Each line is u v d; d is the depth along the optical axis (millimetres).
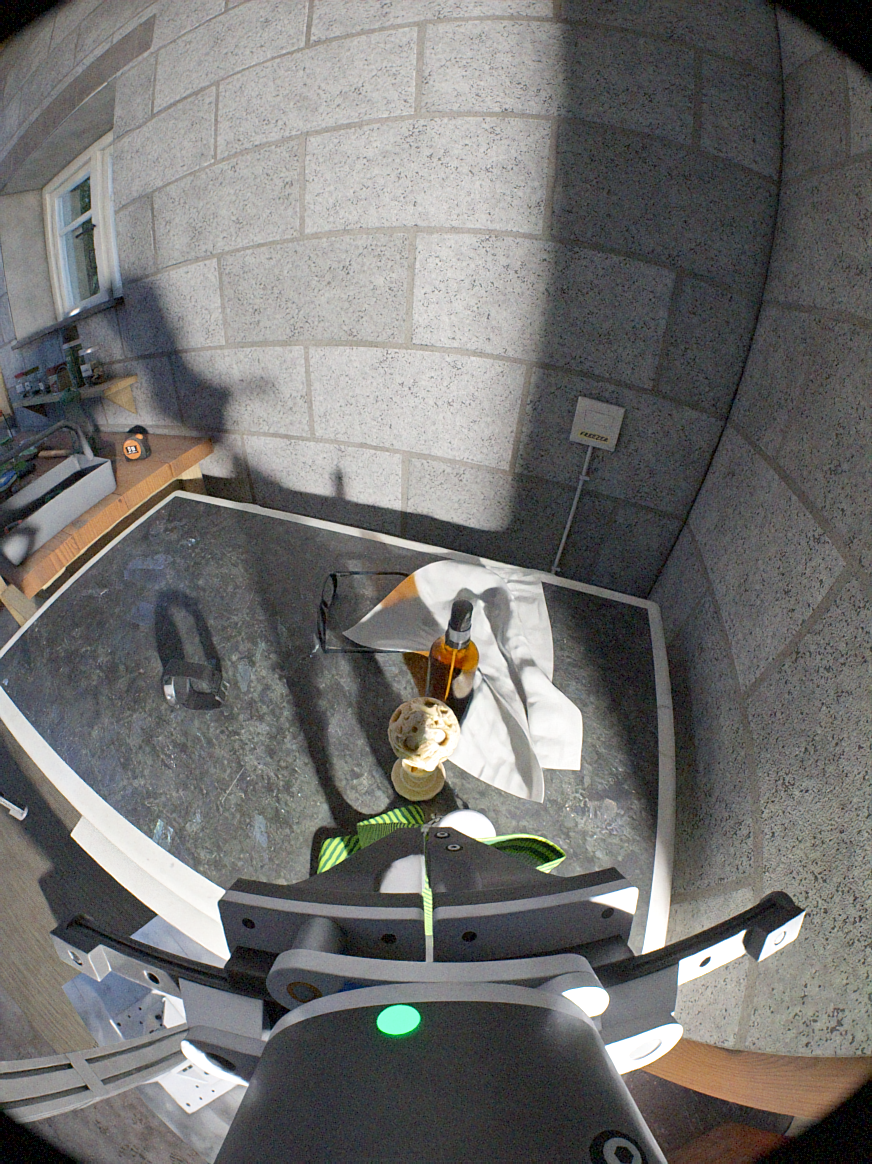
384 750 390
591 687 453
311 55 263
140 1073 126
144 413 957
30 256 759
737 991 140
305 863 294
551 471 722
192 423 927
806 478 305
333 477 903
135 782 325
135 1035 237
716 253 359
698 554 596
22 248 700
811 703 243
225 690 393
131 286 680
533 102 290
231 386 817
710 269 381
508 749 391
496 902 60
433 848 107
